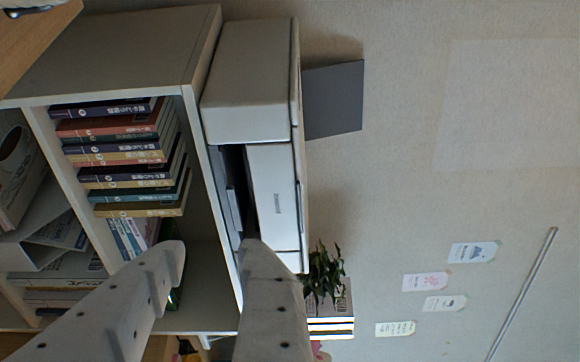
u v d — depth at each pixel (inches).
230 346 70.08
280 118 25.64
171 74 25.54
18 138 36.13
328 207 48.89
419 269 56.14
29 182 37.48
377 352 70.95
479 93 39.11
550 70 37.33
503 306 62.06
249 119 25.71
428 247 53.26
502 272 56.63
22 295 41.34
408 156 44.05
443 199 47.91
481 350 70.90
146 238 37.56
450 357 72.39
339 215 49.71
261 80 26.57
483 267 55.90
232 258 34.67
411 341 68.56
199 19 31.13
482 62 37.07
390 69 37.79
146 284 4.02
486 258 54.58
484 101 39.65
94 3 34.03
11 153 35.15
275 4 34.19
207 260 48.63
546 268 56.12
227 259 34.75
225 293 45.40
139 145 29.01
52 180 40.65
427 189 46.96
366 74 38.16
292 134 26.51
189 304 44.68
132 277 3.93
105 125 28.49
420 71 37.84
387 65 37.54
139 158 29.95
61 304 41.64
